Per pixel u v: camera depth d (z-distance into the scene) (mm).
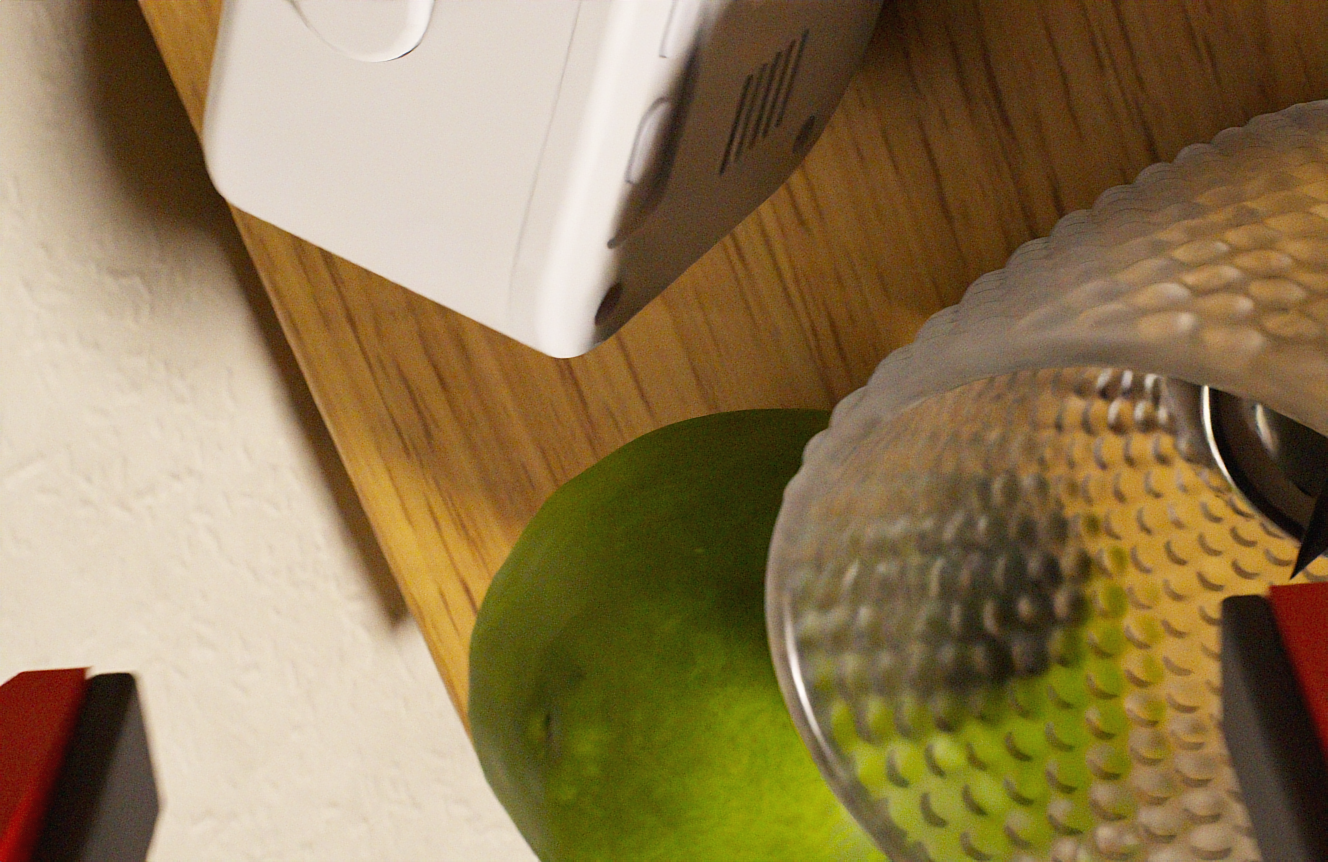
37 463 441
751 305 411
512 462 444
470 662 383
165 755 456
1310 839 113
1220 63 363
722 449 371
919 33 379
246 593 473
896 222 394
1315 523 338
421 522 458
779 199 401
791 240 403
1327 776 116
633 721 358
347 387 451
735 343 415
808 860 358
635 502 368
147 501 458
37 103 446
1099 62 370
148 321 461
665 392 425
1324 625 125
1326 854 112
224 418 472
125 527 454
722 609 356
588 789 364
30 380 441
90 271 452
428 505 455
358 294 441
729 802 355
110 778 125
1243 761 126
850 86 387
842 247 400
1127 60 368
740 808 355
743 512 361
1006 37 374
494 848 514
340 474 492
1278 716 121
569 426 436
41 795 122
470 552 456
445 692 507
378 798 492
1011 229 387
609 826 364
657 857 362
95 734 127
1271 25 357
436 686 506
